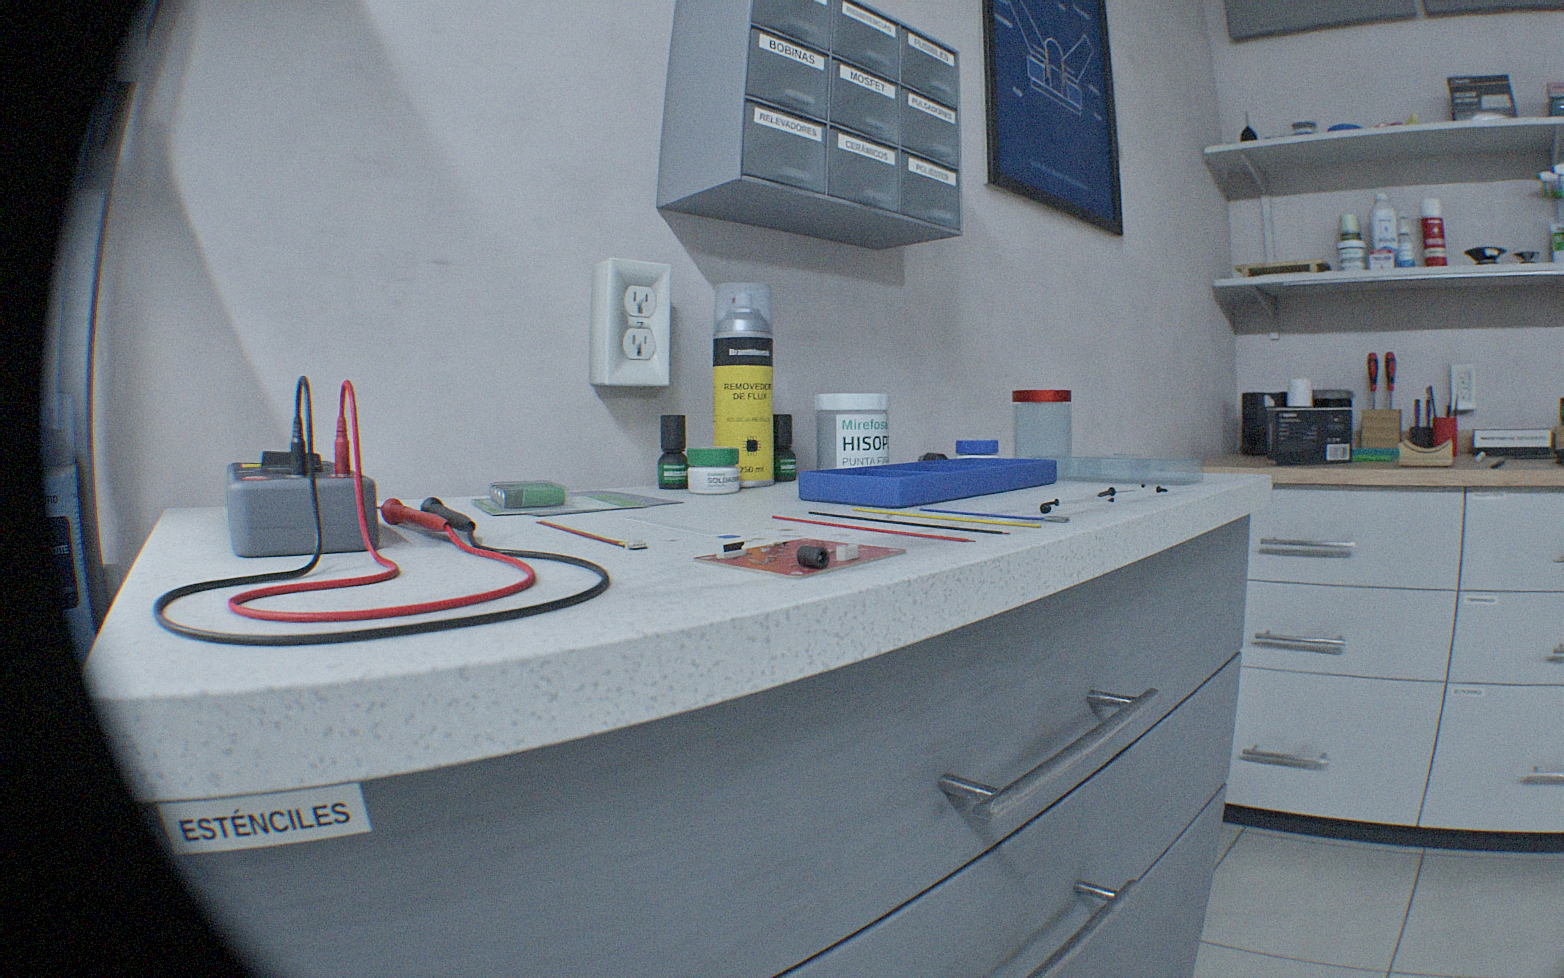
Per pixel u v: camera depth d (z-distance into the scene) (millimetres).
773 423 792
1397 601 1363
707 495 650
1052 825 479
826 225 868
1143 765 593
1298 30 1994
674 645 240
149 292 364
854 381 982
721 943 271
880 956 346
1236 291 2043
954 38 1150
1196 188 1960
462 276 599
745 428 723
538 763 221
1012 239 1260
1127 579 553
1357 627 1414
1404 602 1353
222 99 397
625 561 347
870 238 940
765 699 300
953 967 395
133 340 354
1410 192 1827
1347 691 1417
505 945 197
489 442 622
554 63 655
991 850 427
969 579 362
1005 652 431
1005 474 677
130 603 160
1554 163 1499
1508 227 1649
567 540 397
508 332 637
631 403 740
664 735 262
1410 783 1303
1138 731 580
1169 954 705
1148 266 1683
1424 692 1308
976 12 1198
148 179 351
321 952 142
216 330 418
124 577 338
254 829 137
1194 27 2072
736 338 722
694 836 267
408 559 312
